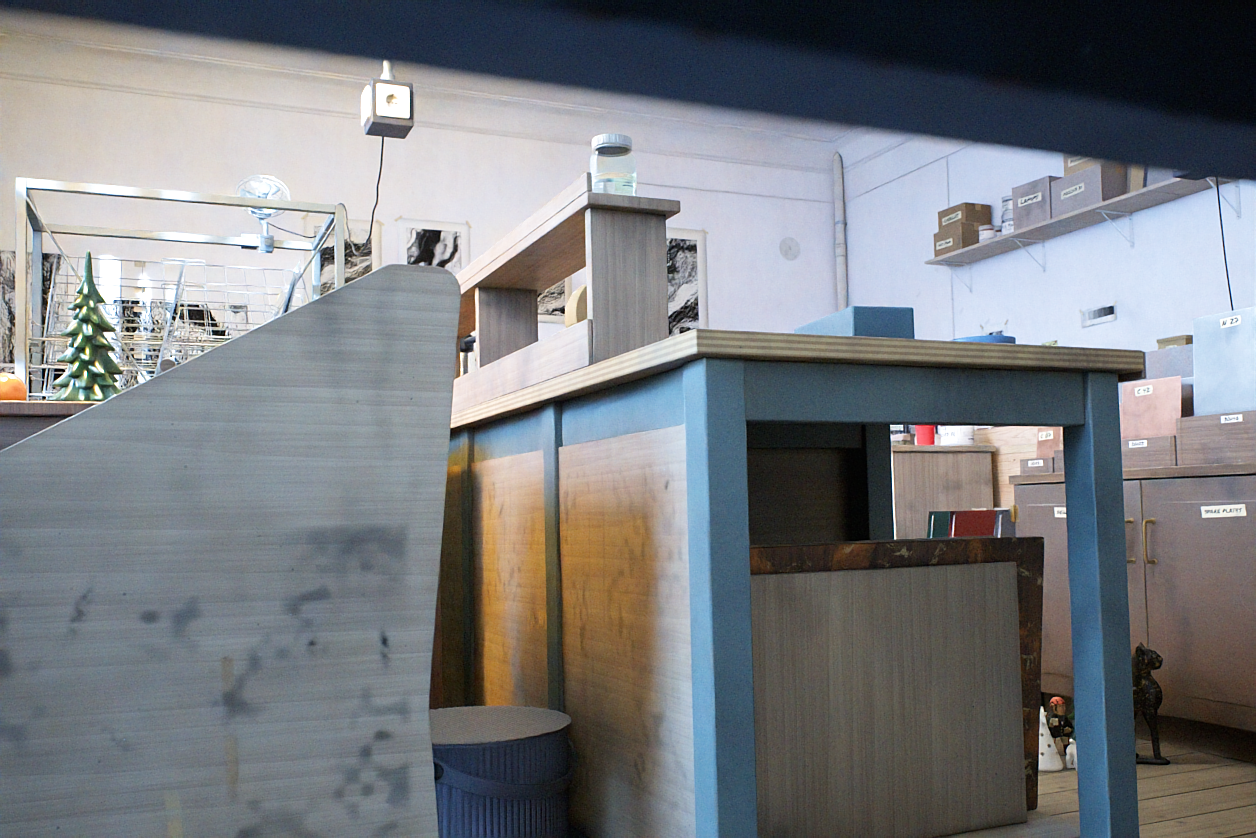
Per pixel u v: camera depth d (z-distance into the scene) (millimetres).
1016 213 7635
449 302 1369
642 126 9238
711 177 9581
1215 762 2855
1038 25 191
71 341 2126
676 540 1497
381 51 167
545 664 1986
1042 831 1714
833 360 1477
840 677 1642
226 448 1257
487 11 154
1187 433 2963
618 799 1680
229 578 1250
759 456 2149
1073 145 219
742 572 1412
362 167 8397
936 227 8882
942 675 1715
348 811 1287
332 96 8288
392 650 1317
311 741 1275
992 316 8296
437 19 157
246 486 1263
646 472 1586
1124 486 3125
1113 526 1665
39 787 1165
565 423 1911
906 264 9232
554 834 1705
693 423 1433
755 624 1591
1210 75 207
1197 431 2934
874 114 199
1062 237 7664
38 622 1173
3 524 1166
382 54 168
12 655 1162
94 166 7666
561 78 179
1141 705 2864
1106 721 1637
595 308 1738
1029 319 7950
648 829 1581
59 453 1190
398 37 162
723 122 9342
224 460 1255
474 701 2408
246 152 8070
